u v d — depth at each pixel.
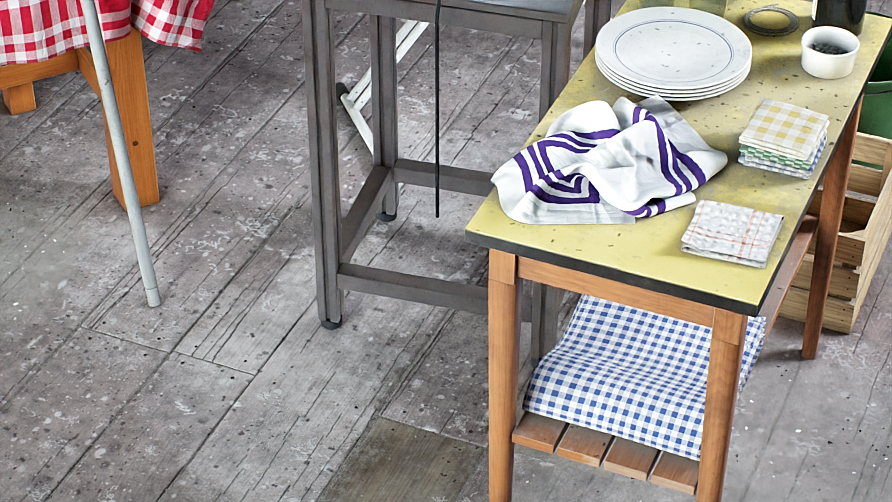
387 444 3.294
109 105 3.432
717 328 2.588
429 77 4.236
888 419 3.347
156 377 3.431
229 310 3.582
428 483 3.219
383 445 3.292
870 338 3.524
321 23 3.125
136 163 3.772
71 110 4.125
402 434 3.314
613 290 2.636
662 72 2.900
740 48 2.935
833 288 3.484
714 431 2.702
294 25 4.413
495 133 4.060
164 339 3.514
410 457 3.269
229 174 3.936
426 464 3.255
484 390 3.405
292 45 4.342
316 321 3.558
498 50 4.327
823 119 2.754
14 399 3.382
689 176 2.709
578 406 2.869
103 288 3.635
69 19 3.441
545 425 2.894
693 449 2.810
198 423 3.334
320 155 3.300
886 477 3.231
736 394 2.688
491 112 4.125
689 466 2.824
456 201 3.864
